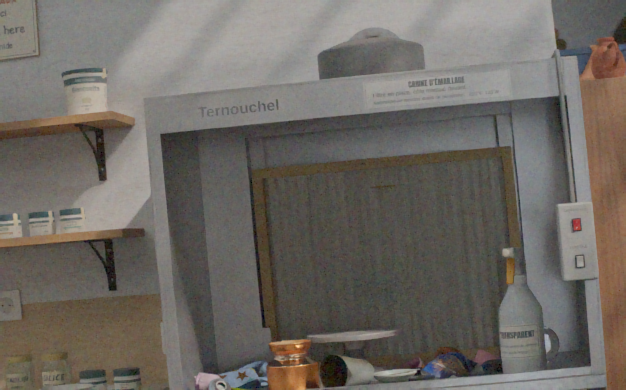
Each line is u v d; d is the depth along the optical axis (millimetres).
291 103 2648
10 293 3404
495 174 3120
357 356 2896
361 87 2631
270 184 3180
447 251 3129
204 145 3174
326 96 2639
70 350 3390
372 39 3037
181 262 2875
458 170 3121
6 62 3426
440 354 2794
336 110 2636
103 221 3385
